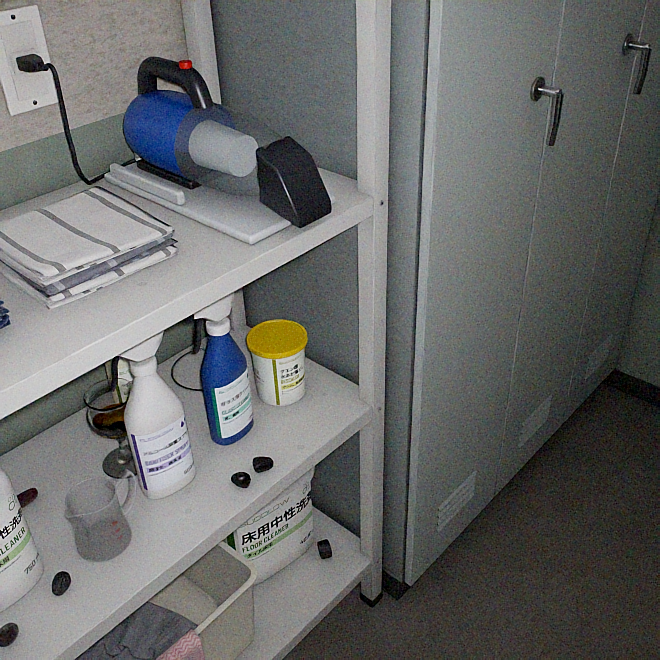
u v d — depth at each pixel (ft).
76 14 3.126
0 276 2.708
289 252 2.901
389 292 3.574
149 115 3.120
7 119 3.071
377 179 3.146
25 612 2.910
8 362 2.276
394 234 3.379
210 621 3.631
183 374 4.122
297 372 3.792
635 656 4.500
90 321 2.449
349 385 4.003
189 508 3.324
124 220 2.788
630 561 5.062
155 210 3.126
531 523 5.353
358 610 4.811
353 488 4.584
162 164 3.173
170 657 3.463
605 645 4.564
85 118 3.333
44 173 3.282
